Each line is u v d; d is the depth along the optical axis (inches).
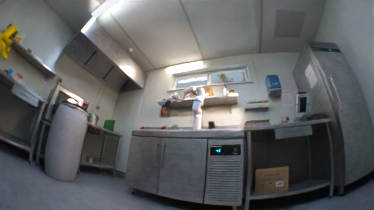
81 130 50.12
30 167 26.32
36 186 17.99
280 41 75.06
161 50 101.14
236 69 97.70
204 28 79.03
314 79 45.20
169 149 53.91
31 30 37.03
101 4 58.28
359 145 18.09
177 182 46.57
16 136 32.23
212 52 98.77
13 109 31.94
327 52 38.30
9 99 28.95
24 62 37.92
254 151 65.50
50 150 35.02
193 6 64.60
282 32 67.56
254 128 46.91
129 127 104.82
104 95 111.47
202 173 45.12
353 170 16.36
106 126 101.83
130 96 120.74
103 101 110.04
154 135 59.21
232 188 39.10
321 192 31.19
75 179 45.33
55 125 39.86
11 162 16.45
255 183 43.06
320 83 40.36
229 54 98.18
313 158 44.95
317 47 41.76
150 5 64.45
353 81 26.93
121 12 67.34
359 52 20.40
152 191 47.87
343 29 27.06
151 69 124.80
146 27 80.34
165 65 118.31
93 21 61.71
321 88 40.00
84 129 53.08
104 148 105.10
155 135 59.02
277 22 62.01
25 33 32.93
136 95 118.00
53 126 39.53
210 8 64.61
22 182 13.55
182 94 99.61
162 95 106.27
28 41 37.33
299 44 71.10
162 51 102.14
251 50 90.12
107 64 102.14
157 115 99.56
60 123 41.14
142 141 60.29
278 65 80.66
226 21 71.46
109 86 115.11
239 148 44.61
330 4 28.20
